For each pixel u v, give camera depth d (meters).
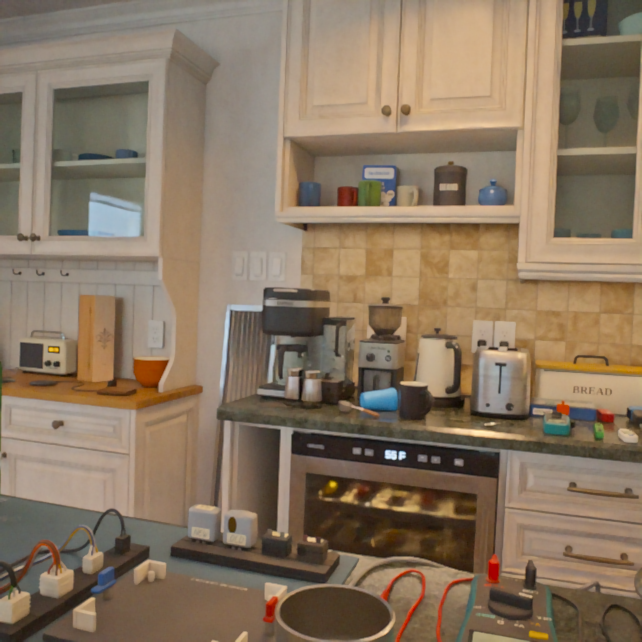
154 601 0.615
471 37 1.918
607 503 1.527
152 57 2.268
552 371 1.964
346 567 0.740
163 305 2.590
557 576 1.564
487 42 1.904
